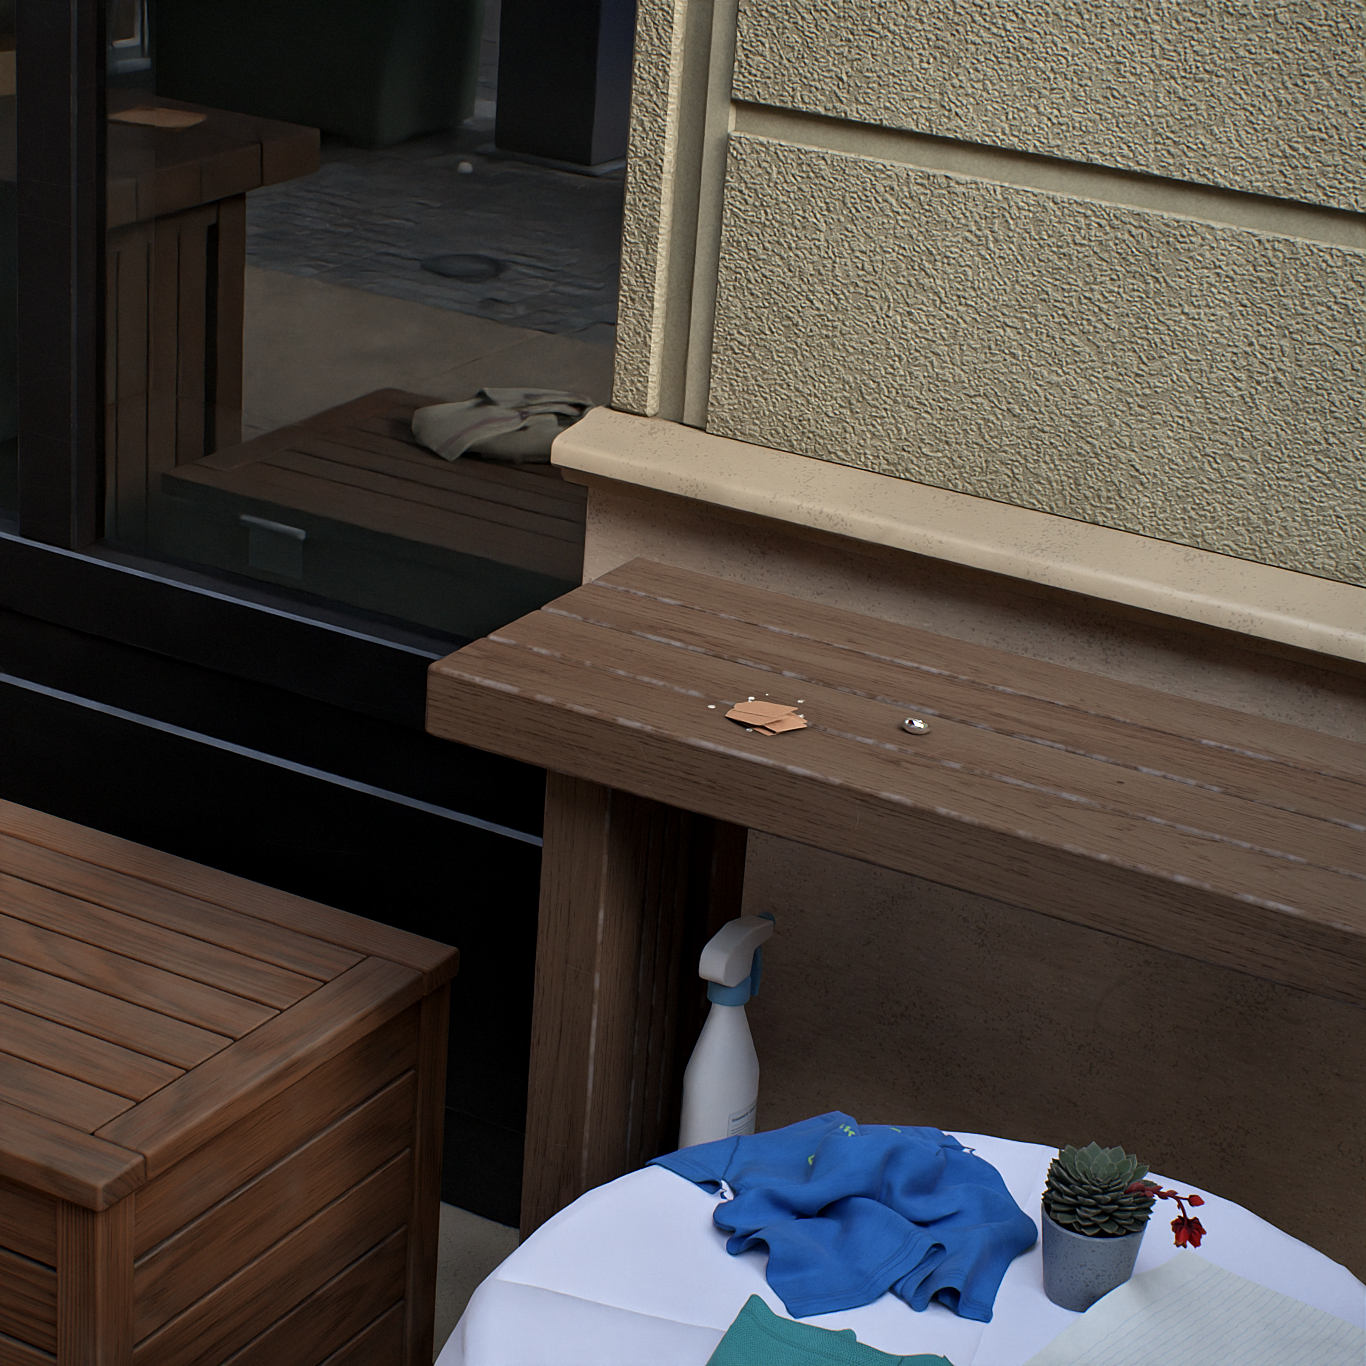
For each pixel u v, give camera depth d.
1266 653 2.563
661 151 2.760
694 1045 2.785
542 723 2.475
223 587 3.463
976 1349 2.022
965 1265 2.063
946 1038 2.846
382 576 4.656
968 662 2.599
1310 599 2.545
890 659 2.597
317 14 5.034
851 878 2.846
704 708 2.469
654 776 2.438
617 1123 2.671
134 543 4.714
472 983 3.426
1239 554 2.602
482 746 2.511
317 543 4.768
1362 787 2.413
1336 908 2.211
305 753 3.457
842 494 2.714
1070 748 2.446
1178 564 2.600
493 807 3.352
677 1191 2.165
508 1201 3.501
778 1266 2.076
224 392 5.348
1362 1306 2.089
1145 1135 2.774
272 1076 2.654
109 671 3.563
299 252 5.187
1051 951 2.767
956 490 2.712
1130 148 2.546
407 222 5.065
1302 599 2.545
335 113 5.072
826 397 2.748
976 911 2.792
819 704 2.493
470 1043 3.452
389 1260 2.948
